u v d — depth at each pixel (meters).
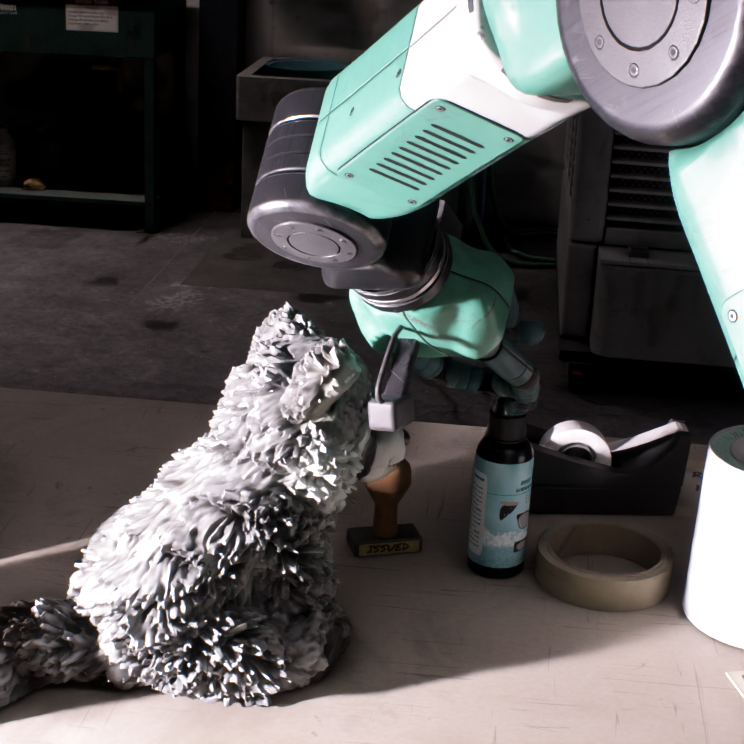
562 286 4.003
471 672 0.882
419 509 1.098
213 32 5.390
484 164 0.623
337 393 0.812
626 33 0.454
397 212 0.685
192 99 5.638
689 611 0.950
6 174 5.355
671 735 0.826
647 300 3.723
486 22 0.542
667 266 3.686
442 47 0.567
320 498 0.831
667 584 0.979
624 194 3.819
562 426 1.105
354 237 0.707
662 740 0.821
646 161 3.758
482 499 0.982
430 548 1.038
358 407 0.836
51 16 5.025
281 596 0.842
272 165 0.708
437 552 1.032
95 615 0.822
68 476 1.125
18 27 5.051
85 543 1.020
